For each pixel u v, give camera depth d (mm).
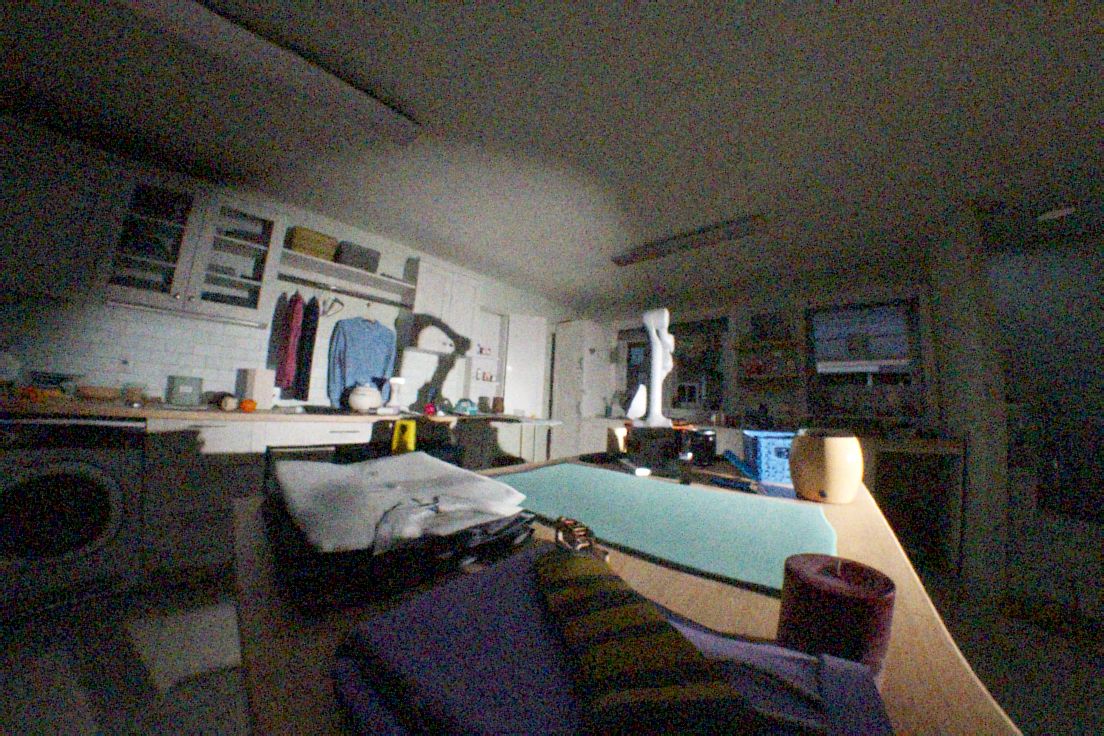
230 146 1516
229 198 1645
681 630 179
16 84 1020
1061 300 1618
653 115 1368
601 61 1130
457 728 113
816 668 141
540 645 163
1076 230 1557
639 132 1476
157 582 1181
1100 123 978
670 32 988
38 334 1168
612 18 960
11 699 681
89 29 840
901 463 2216
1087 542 1125
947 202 1568
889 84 996
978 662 945
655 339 968
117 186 1230
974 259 1493
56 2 784
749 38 961
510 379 3491
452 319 2821
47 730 625
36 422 918
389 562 276
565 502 574
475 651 155
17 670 740
